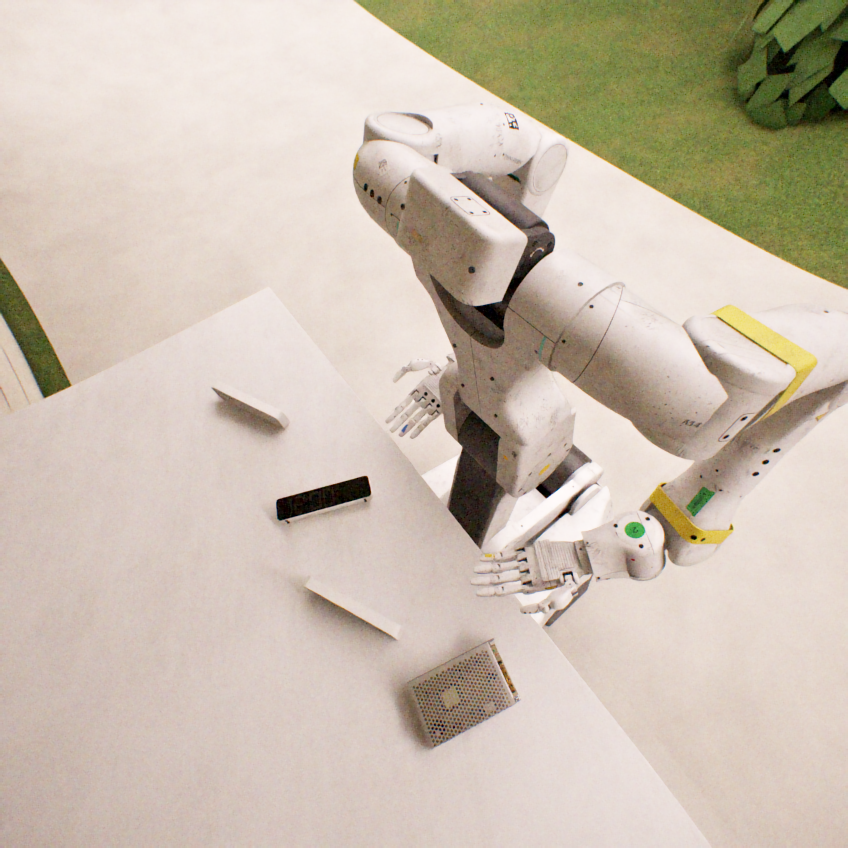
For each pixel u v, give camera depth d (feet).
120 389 3.886
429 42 11.954
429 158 1.974
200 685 2.778
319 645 2.837
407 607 2.908
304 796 2.499
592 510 4.530
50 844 2.560
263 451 3.515
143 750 2.659
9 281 8.482
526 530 3.980
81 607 3.047
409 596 2.939
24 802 2.642
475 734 2.572
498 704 2.576
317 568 3.061
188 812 2.523
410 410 3.253
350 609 2.758
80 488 3.462
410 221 1.481
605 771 2.469
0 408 6.015
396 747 2.567
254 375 3.873
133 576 3.118
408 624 2.861
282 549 3.139
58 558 3.216
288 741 2.614
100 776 2.635
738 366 1.246
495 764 2.504
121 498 3.401
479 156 2.126
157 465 3.514
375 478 3.346
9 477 3.545
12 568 3.209
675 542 2.332
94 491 3.442
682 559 2.356
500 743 2.546
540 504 4.174
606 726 2.555
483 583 2.597
